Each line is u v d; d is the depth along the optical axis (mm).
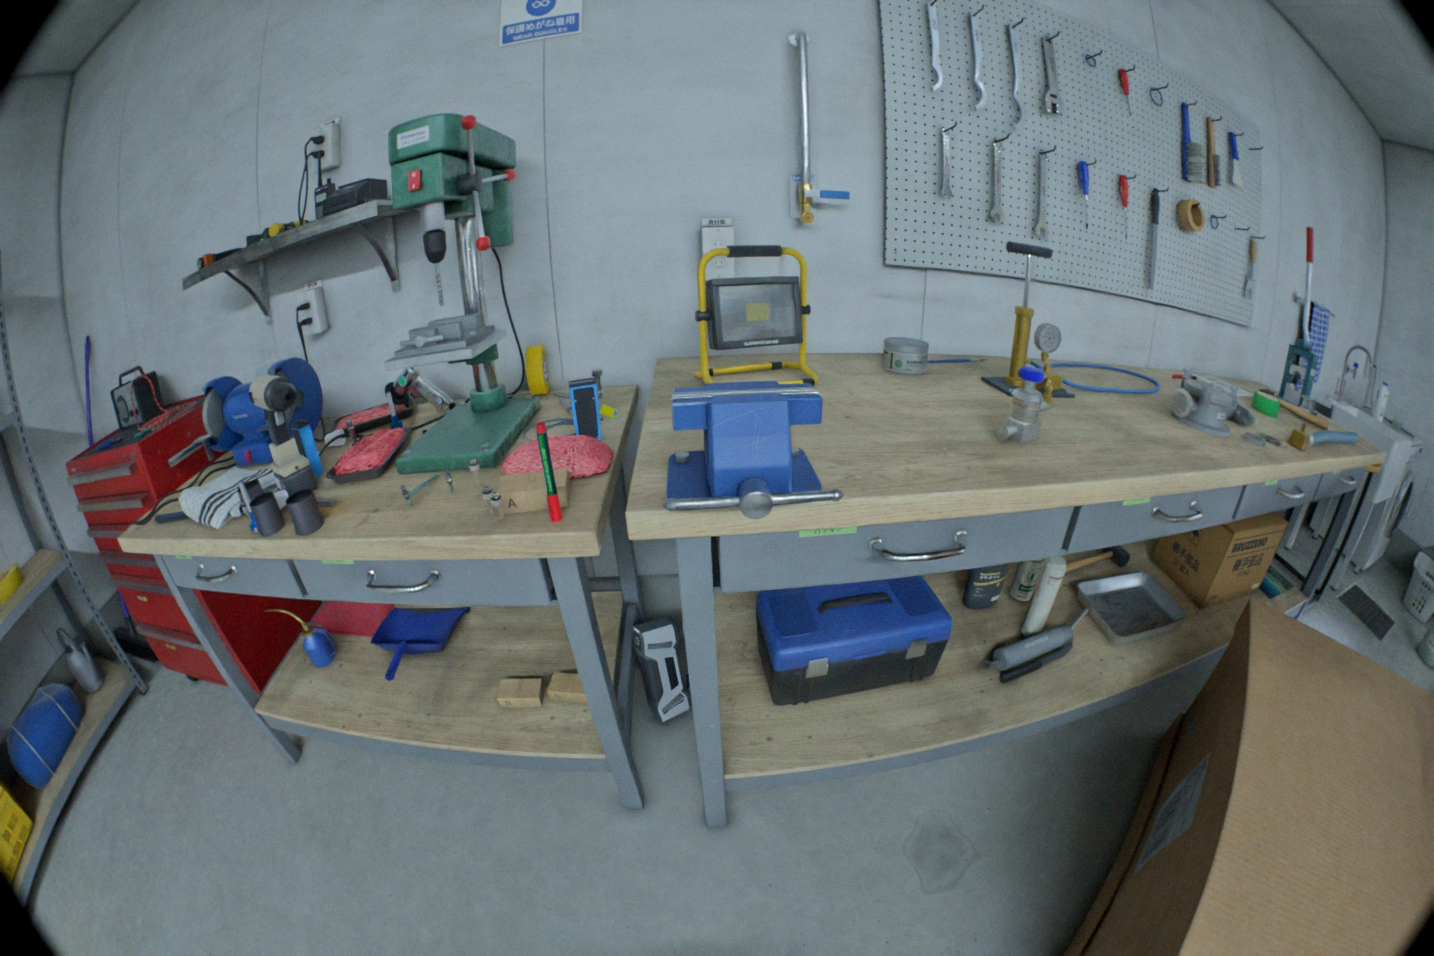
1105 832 841
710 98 982
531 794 1084
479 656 1197
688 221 1119
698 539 658
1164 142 984
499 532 642
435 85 875
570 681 1102
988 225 1131
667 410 868
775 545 669
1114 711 1177
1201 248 1146
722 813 994
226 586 707
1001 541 704
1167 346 1334
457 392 1249
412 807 986
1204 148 974
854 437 745
